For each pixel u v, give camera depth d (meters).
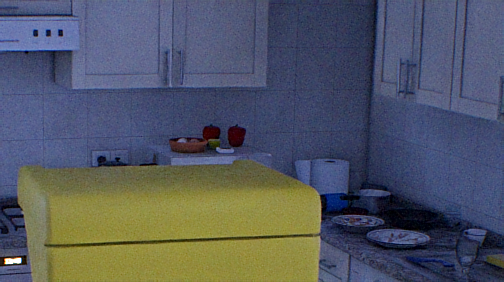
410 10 4.341
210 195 3.238
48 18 4.330
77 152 4.994
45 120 4.909
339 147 5.408
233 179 3.449
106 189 3.239
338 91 5.330
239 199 3.250
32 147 4.921
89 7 4.517
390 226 4.742
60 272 3.148
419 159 5.003
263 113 5.235
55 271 3.144
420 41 4.291
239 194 3.261
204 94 5.117
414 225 4.673
